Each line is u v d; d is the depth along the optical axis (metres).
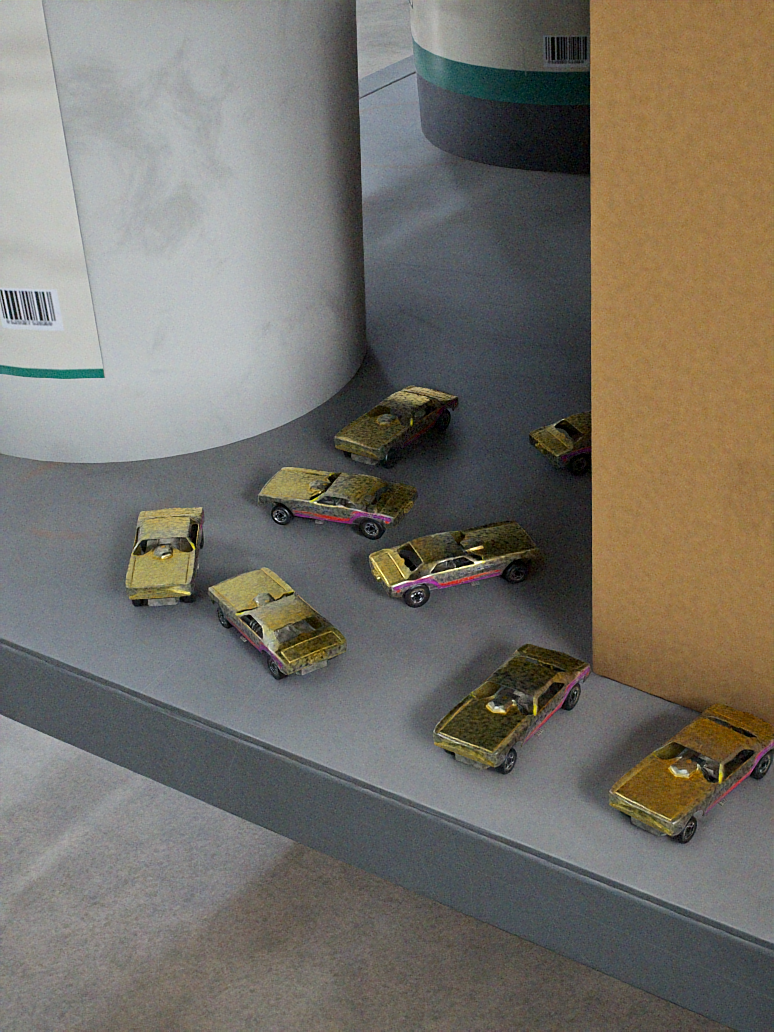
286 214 0.884
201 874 1.121
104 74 0.803
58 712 0.774
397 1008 1.010
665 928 0.609
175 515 0.824
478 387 0.962
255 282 0.887
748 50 0.555
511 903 0.651
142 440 0.906
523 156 1.265
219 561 0.818
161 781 0.751
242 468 0.897
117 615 0.783
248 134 0.848
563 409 0.932
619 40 0.583
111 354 0.878
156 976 1.045
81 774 1.220
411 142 1.342
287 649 0.722
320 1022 1.005
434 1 1.257
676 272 0.609
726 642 0.668
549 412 0.930
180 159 0.835
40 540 0.846
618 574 0.687
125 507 0.869
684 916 0.602
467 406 0.943
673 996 0.622
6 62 0.799
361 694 0.719
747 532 0.638
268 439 0.924
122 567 0.819
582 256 1.118
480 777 0.667
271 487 0.844
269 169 0.864
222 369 0.899
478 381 0.969
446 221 1.189
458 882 0.664
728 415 0.621
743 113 0.565
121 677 0.740
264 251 0.882
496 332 1.024
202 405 0.904
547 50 1.216
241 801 0.723
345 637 0.756
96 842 1.155
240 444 0.921
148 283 0.861
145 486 0.887
